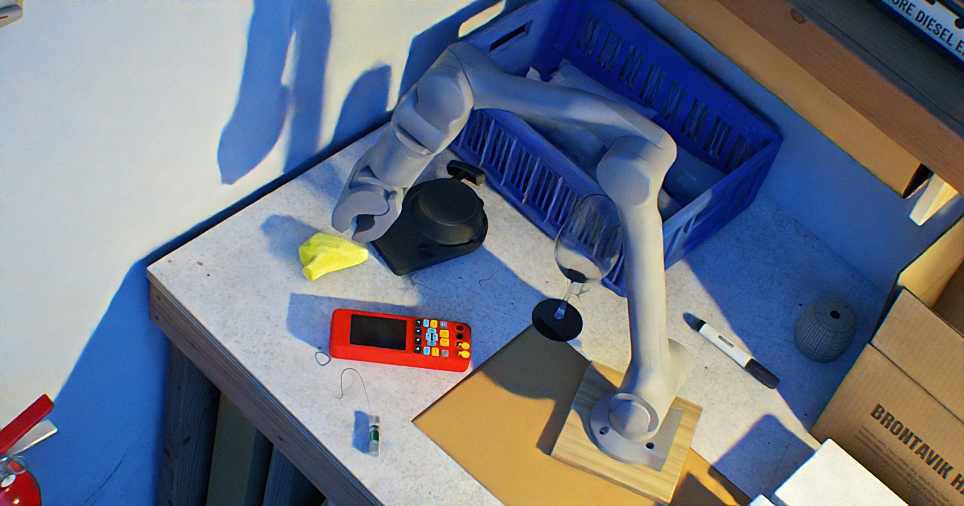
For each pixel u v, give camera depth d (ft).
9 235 6.188
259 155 7.227
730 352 7.293
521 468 6.755
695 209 7.188
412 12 7.383
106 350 7.382
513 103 5.924
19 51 5.492
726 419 7.113
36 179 6.075
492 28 7.607
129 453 8.297
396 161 6.374
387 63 7.537
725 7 6.206
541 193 7.439
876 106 5.922
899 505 6.727
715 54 7.771
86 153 6.208
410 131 6.233
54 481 7.874
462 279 7.301
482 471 6.709
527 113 5.928
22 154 5.902
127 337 7.449
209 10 6.178
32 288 6.563
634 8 8.000
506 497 6.656
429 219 7.307
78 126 6.049
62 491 8.013
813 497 6.668
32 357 6.929
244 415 7.843
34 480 7.035
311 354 6.899
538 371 7.070
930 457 6.682
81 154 6.187
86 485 8.172
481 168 7.622
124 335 7.414
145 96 6.248
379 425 6.716
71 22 5.599
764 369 7.248
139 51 6.018
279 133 7.227
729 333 7.411
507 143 7.428
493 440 6.812
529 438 6.853
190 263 7.063
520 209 7.604
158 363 7.860
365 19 7.110
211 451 8.518
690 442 6.949
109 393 7.687
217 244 7.154
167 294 6.989
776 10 6.034
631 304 6.312
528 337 7.171
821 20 5.959
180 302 6.939
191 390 7.832
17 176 5.970
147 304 7.380
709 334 7.326
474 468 6.711
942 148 5.801
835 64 5.962
